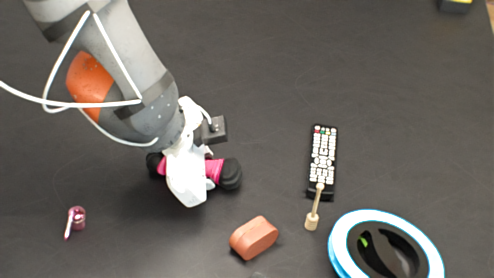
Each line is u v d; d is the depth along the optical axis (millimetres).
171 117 1305
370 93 1765
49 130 1582
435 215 1529
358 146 1641
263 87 1742
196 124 1492
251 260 1408
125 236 1417
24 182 1481
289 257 1421
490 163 1646
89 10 1158
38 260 1362
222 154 1585
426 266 1402
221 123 1414
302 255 1428
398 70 1833
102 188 1490
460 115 1744
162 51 1793
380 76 1811
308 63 1817
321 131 1636
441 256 1460
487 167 1637
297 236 1457
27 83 1672
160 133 1343
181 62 1773
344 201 1530
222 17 1907
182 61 1776
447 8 2015
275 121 1669
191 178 1395
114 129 1294
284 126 1661
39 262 1360
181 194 1394
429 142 1672
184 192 1390
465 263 1454
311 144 1609
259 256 1416
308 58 1830
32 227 1410
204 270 1383
